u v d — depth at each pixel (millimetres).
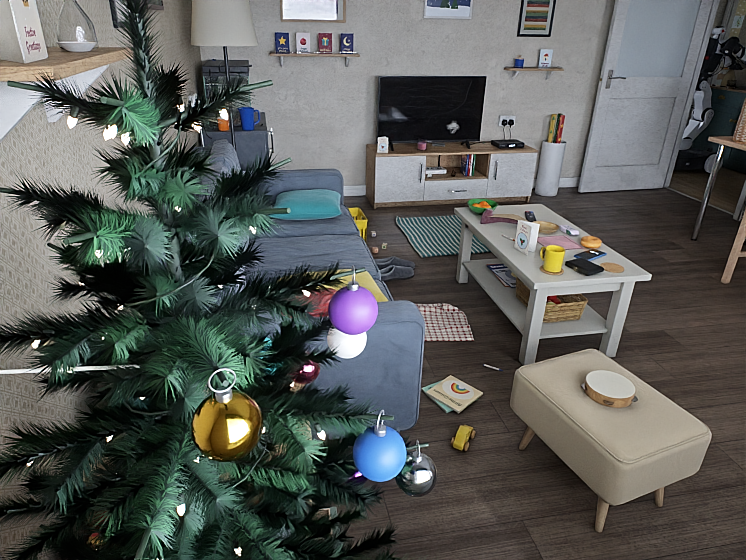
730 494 1787
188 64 3284
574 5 4413
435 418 2105
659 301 3032
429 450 1947
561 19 4442
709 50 5261
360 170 4676
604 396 1632
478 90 4344
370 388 1706
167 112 416
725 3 6900
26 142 944
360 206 4491
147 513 363
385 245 3642
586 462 1567
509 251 2499
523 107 4710
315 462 570
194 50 3662
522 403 1815
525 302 2649
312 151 4524
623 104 4671
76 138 1201
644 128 4821
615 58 4456
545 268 2294
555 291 2305
